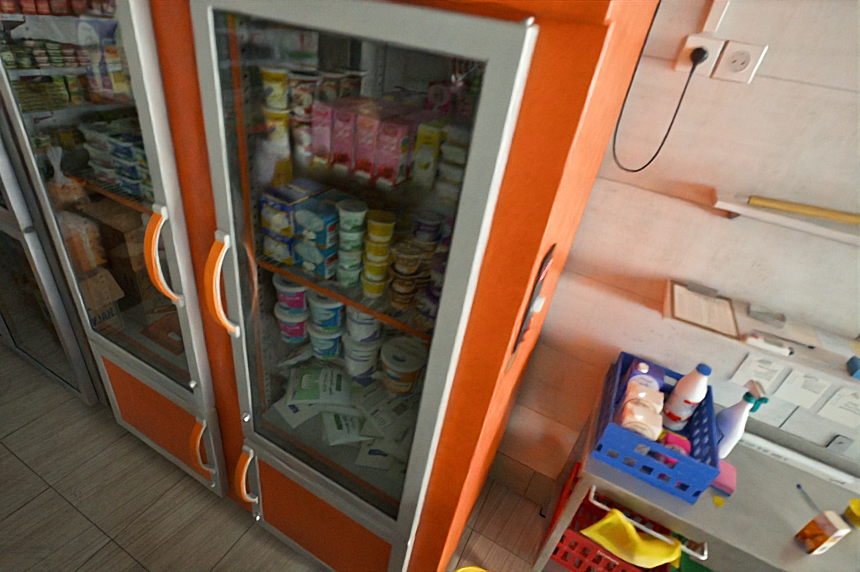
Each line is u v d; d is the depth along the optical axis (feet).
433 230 3.296
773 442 4.612
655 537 3.893
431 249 3.390
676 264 4.381
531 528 6.436
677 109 3.725
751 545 3.681
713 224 4.084
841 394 4.170
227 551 5.652
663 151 4.028
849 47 3.206
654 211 4.273
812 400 4.312
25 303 8.215
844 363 3.593
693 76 3.699
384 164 2.858
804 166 3.604
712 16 3.444
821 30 3.236
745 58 3.467
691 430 4.608
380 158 2.854
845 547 3.778
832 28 3.206
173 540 5.674
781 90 3.477
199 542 5.695
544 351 5.546
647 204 4.277
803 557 3.652
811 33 3.267
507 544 6.194
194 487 6.290
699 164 3.939
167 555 5.521
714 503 3.974
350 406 4.443
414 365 3.676
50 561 5.302
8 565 5.212
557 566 5.200
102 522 5.741
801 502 4.106
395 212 4.255
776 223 3.854
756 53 3.425
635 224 4.405
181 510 6.000
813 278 3.895
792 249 3.878
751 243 4.005
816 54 3.300
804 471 4.422
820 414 4.331
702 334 3.747
